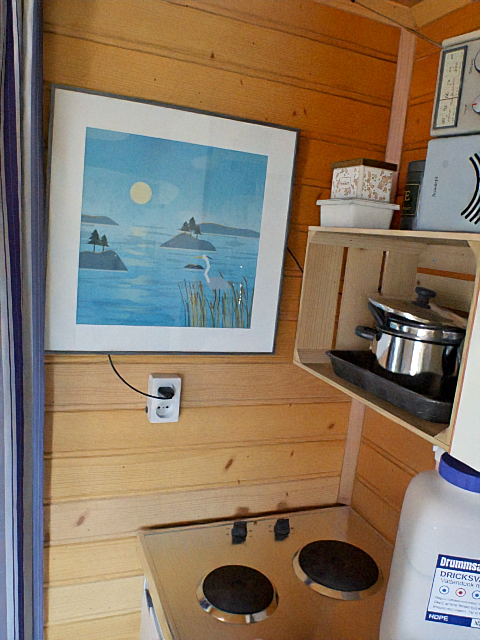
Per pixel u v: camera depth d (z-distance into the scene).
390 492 1.265
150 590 1.053
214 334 1.175
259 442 1.302
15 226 0.924
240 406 1.263
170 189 1.077
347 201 0.948
